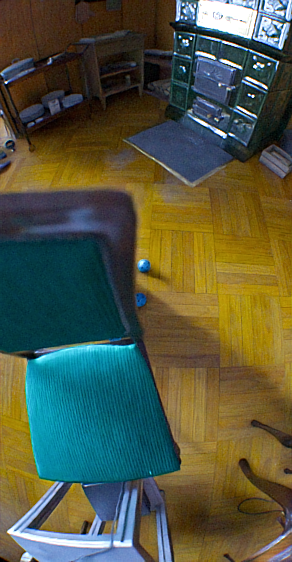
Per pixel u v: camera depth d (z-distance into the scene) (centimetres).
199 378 99.6
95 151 155.2
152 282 116.8
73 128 169.4
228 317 111.0
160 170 147.6
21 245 20.8
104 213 19.9
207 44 93.5
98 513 53.3
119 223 21.2
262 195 143.4
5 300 25.5
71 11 79.8
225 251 125.0
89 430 47.7
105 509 54.5
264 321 110.5
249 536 59.1
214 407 94.4
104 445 46.5
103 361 55.3
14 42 79.0
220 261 122.5
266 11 44.3
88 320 34.7
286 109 140.1
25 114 140.8
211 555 53.0
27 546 14.1
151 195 138.5
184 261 121.8
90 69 140.2
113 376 54.0
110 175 144.8
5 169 150.1
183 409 94.0
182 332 107.7
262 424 83.7
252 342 106.4
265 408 93.6
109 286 30.5
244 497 73.8
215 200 138.9
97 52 119.4
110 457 45.5
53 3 58.5
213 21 72.1
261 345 105.8
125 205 20.0
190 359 102.9
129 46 129.5
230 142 149.8
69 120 175.8
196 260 122.3
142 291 114.8
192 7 68.1
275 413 92.4
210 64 105.5
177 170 148.0
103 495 57.5
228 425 90.9
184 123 168.3
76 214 19.5
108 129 167.5
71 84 159.9
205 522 67.7
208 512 70.9
